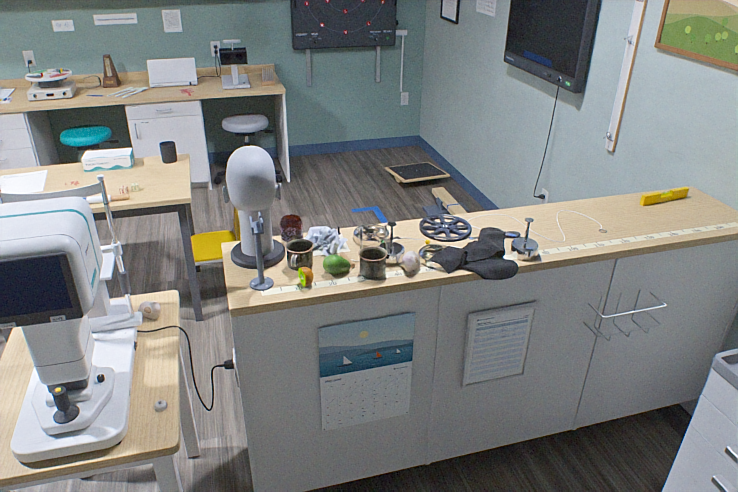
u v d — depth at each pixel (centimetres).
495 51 380.4
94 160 289.4
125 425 139.9
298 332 168.1
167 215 409.8
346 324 170.2
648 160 258.7
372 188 454.7
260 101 483.2
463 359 190.6
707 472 167.9
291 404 180.7
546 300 189.8
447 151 479.1
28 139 393.6
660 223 205.1
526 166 361.3
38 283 118.8
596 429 241.1
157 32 436.7
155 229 391.2
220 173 454.7
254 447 185.2
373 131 524.0
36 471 131.1
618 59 268.9
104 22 423.1
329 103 500.4
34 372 154.2
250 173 159.7
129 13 425.3
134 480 216.2
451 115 462.1
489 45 387.2
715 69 217.8
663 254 195.0
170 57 447.7
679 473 179.3
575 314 196.9
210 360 276.3
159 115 410.4
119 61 438.9
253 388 173.5
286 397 178.8
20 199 145.7
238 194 162.4
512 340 191.8
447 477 219.7
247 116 447.0
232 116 447.7
